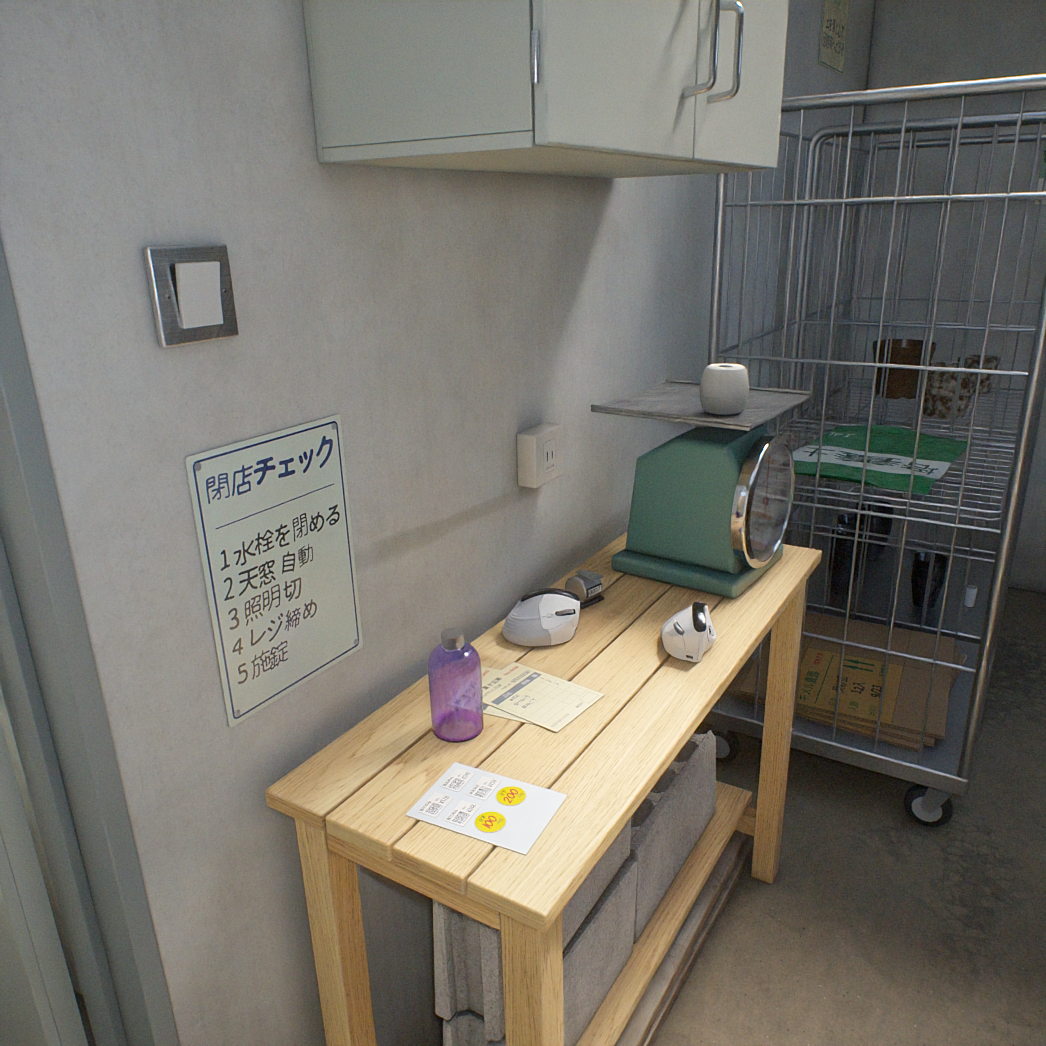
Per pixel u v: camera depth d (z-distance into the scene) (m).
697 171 1.276
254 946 0.994
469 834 0.857
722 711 2.068
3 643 0.757
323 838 0.939
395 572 1.107
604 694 1.104
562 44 0.743
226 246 0.798
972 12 2.647
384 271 0.999
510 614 1.252
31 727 0.780
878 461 1.932
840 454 1.995
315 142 0.880
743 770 2.117
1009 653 2.637
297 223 0.877
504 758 0.978
